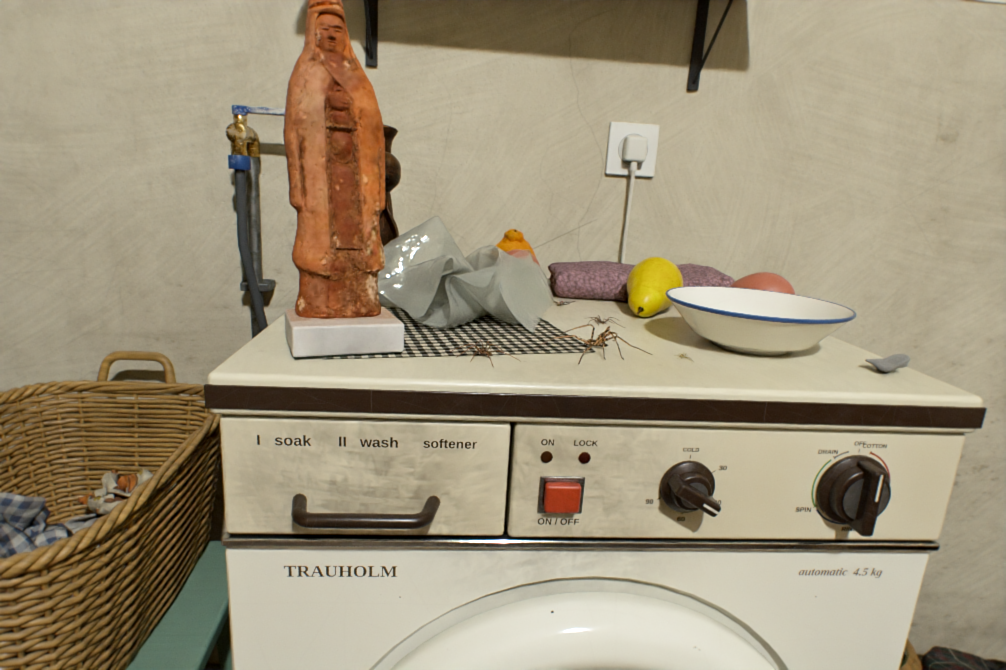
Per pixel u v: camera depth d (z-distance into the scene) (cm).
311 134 47.5
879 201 111.0
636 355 56.4
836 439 50.4
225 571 91.6
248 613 50.8
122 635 70.0
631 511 50.6
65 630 60.6
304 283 50.9
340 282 51.4
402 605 51.8
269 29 96.5
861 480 49.3
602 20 99.9
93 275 103.5
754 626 55.2
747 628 55.7
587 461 49.0
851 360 59.3
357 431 47.0
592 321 69.8
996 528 130.7
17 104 96.3
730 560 53.2
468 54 99.6
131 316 105.7
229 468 46.9
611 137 103.6
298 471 47.4
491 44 99.5
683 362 54.9
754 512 51.5
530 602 51.2
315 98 46.7
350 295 52.2
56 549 56.6
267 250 104.8
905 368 57.5
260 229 100.3
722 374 52.0
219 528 116.7
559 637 48.8
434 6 97.5
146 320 106.1
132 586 69.4
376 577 50.9
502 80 101.0
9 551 75.2
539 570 52.0
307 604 51.0
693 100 104.1
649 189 107.3
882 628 56.3
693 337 64.9
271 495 47.7
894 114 107.4
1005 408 123.7
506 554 51.3
